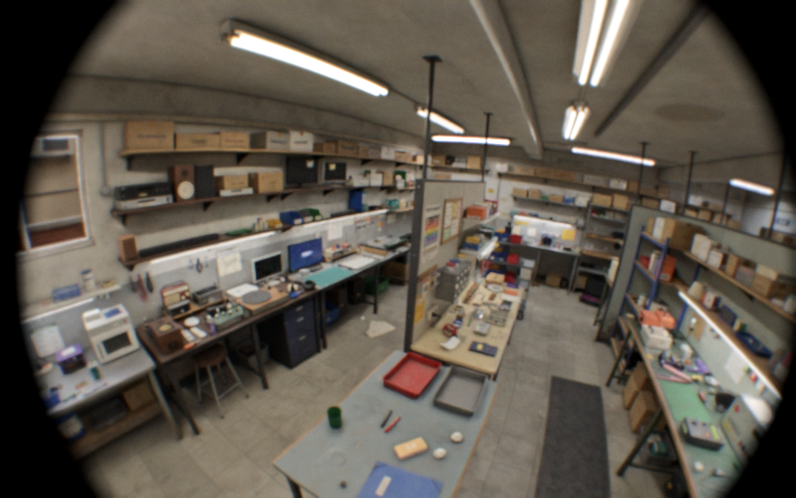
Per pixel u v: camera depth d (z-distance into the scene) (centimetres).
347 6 98.7
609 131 272.4
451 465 118.8
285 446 190.8
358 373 290.5
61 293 117.0
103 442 127.4
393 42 138.0
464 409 150.2
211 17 91.5
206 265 239.1
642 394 213.7
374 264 387.2
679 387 148.7
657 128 207.7
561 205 556.6
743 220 367.9
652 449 172.1
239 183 233.6
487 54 97.9
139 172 166.0
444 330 236.2
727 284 163.3
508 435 217.5
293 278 319.1
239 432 193.8
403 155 482.6
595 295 507.9
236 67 161.1
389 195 519.5
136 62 116.0
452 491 104.9
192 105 190.1
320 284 308.6
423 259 201.3
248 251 281.8
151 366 148.4
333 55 157.0
